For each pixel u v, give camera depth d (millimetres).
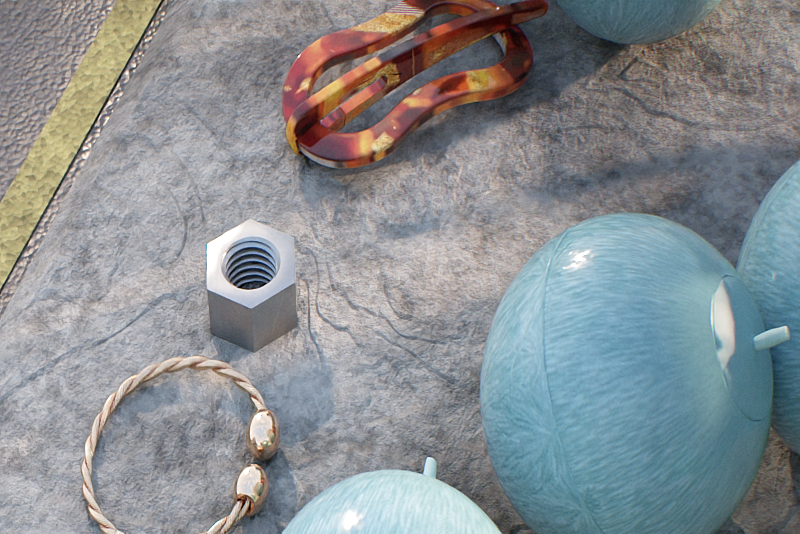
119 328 636
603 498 506
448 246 634
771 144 638
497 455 531
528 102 669
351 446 590
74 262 658
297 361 615
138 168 681
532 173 648
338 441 592
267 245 626
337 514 475
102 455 604
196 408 610
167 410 611
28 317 645
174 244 655
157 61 716
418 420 592
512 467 525
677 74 665
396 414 595
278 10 720
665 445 497
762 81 656
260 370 615
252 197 663
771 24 672
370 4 713
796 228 522
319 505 484
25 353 635
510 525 564
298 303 630
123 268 652
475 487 574
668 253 509
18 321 645
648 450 498
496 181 648
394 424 593
